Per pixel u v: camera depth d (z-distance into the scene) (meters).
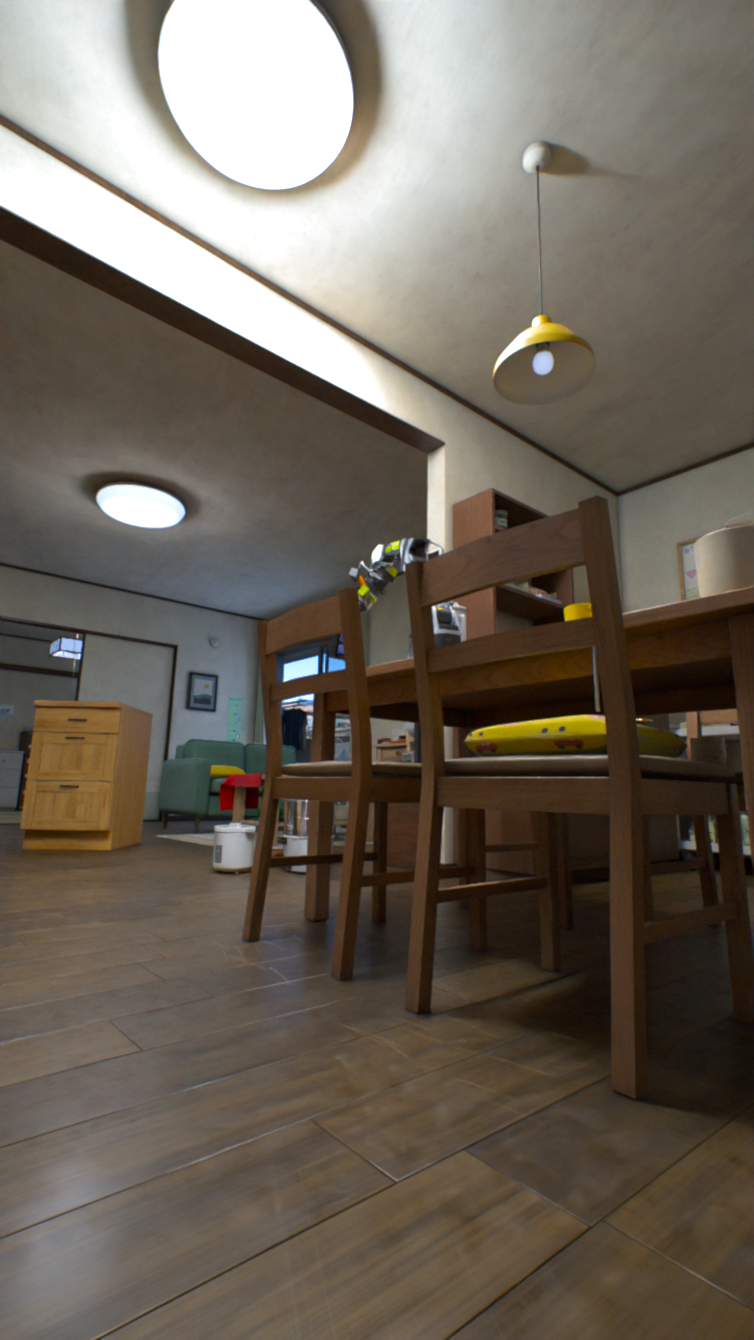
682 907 2.177
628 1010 0.826
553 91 1.865
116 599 6.593
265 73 1.722
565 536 0.993
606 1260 0.524
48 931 1.625
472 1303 0.477
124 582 6.428
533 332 1.789
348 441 3.728
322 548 5.396
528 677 1.355
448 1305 0.475
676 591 3.886
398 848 3.088
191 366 3.098
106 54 1.801
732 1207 0.596
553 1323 0.462
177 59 1.712
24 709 8.811
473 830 1.575
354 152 2.050
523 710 2.158
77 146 2.056
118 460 4.011
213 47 1.674
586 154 2.043
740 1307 0.482
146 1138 0.686
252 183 2.049
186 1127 0.709
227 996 1.147
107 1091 0.788
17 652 8.853
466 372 3.096
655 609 1.097
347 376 2.794
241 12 1.608
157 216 2.273
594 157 2.052
